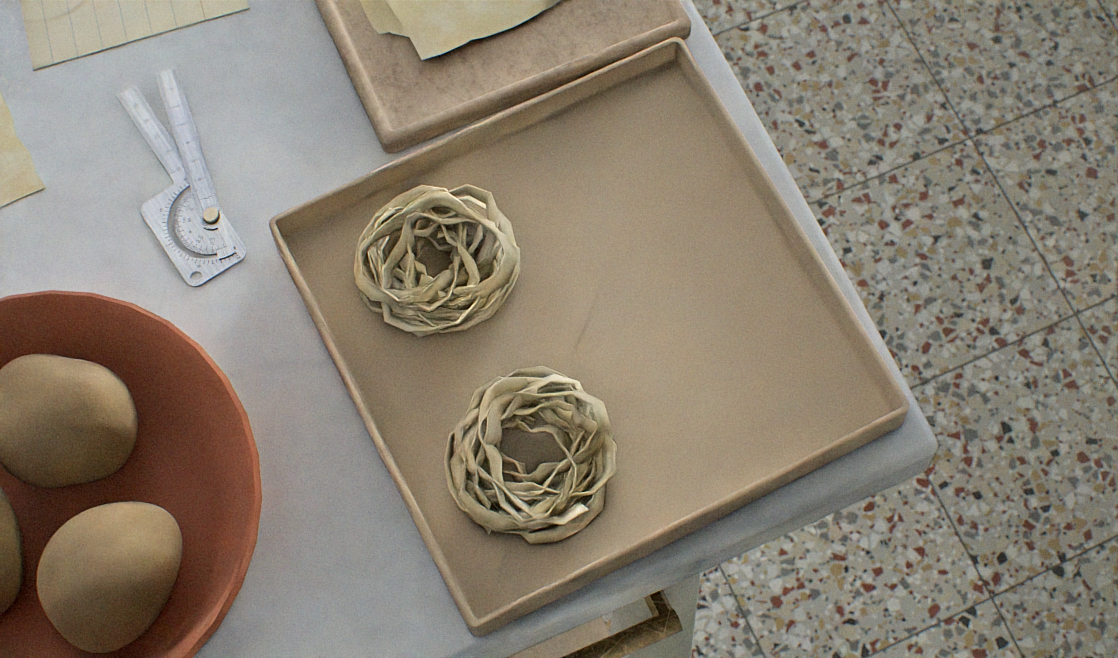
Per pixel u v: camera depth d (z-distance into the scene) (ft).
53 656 2.490
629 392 2.646
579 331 2.684
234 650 2.511
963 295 5.744
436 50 2.842
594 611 2.576
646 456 2.608
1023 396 5.610
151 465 2.600
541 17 2.881
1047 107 6.008
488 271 2.679
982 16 6.147
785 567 5.406
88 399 2.473
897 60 6.079
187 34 2.899
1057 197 5.877
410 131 2.782
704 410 2.635
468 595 2.531
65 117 2.843
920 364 5.654
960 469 5.520
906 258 5.795
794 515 2.595
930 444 2.624
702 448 2.612
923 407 5.599
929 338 5.688
